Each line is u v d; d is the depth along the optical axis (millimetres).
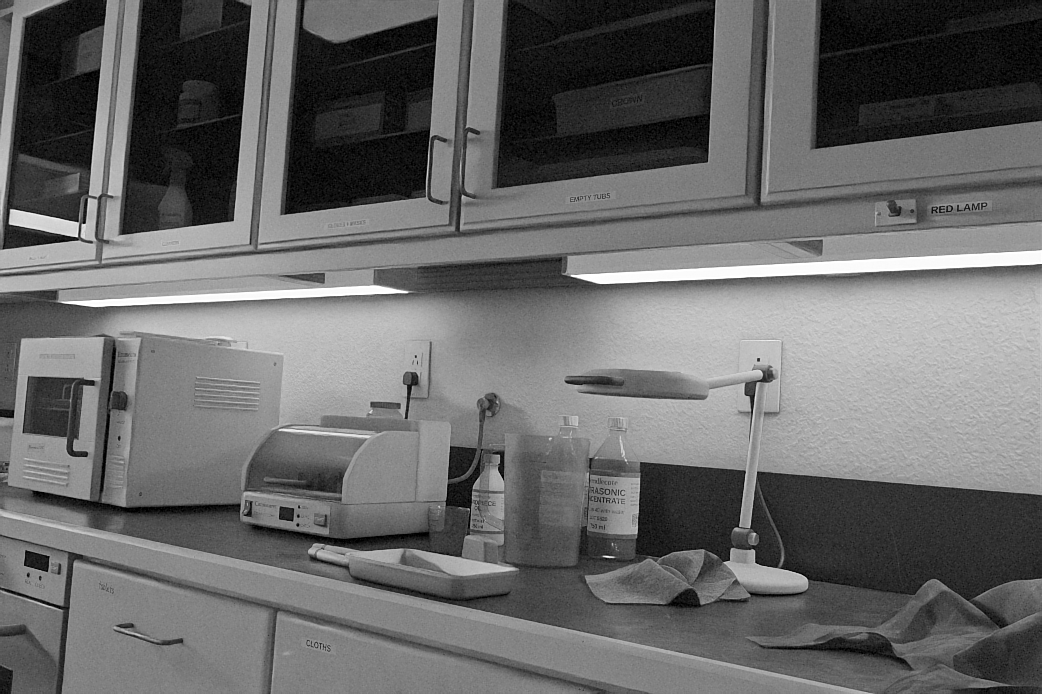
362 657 1194
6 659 1708
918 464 1431
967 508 1368
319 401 2225
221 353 1982
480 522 1663
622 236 1416
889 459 1457
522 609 1118
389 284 1931
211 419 1964
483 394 1937
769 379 1439
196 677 1385
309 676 1246
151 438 1864
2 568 1746
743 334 1616
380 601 1164
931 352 1435
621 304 1764
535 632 1027
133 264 2187
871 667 932
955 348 1416
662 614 1139
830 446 1512
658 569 1240
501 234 1553
